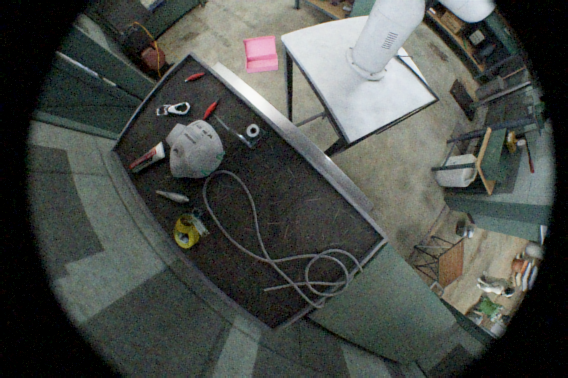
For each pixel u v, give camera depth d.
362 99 0.325
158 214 0.260
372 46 0.246
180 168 0.226
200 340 0.146
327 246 0.258
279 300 0.254
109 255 0.134
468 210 0.959
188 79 0.263
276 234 0.259
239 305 0.253
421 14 0.142
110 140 0.275
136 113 0.260
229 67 1.262
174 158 0.218
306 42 0.331
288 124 0.298
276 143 0.265
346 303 0.335
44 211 0.069
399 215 1.209
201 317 0.182
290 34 0.332
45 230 0.062
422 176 1.222
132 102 0.964
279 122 0.299
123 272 0.137
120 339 0.069
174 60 1.272
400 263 0.338
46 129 0.101
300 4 1.299
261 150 0.264
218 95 0.269
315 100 1.247
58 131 0.129
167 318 0.140
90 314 0.061
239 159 0.264
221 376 0.112
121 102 0.880
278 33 1.278
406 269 0.338
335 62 0.329
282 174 0.263
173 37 1.288
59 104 0.409
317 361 0.231
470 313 1.072
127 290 0.124
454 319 0.324
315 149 0.297
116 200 0.206
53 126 0.118
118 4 0.591
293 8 1.289
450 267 0.831
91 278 0.091
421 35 1.292
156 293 0.158
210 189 0.262
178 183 0.262
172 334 0.125
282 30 1.279
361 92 0.326
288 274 0.256
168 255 0.233
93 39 0.407
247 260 0.257
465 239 1.192
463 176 0.905
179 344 0.119
